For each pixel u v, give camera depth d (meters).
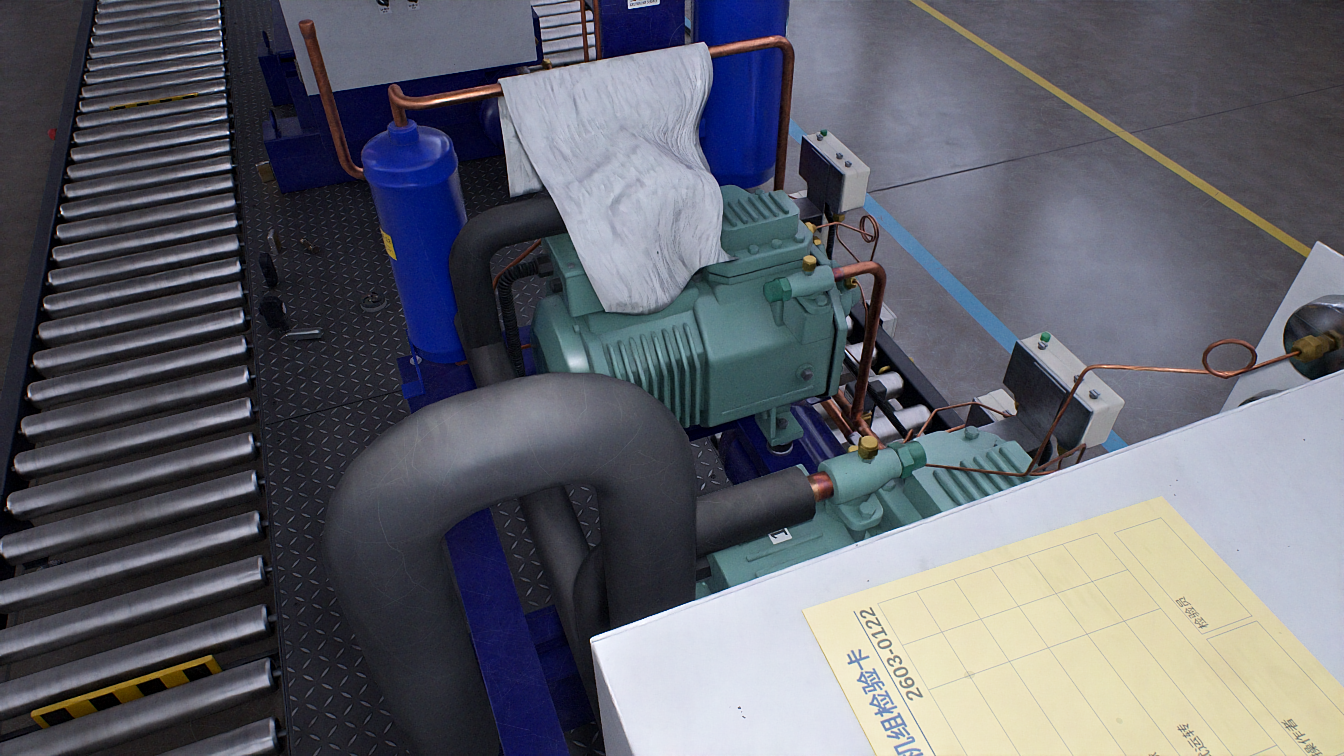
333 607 1.585
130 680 1.491
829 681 0.409
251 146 2.771
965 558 0.456
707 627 0.429
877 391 1.525
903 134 3.372
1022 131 3.388
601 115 1.148
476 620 1.165
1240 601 0.437
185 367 2.074
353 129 2.432
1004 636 0.424
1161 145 3.309
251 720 1.716
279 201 2.544
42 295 2.265
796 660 0.416
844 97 3.592
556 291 1.130
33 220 2.960
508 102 1.114
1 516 1.756
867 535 0.877
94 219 2.475
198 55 3.307
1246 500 0.484
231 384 2.020
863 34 4.040
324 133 2.412
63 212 2.519
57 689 1.483
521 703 1.082
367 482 0.394
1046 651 0.418
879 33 4.048
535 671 1.112
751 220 1.172
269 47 2.883
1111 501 0.483
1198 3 4.298
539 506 0.969
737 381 1.229
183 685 1.481
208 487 1.782
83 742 1.419
